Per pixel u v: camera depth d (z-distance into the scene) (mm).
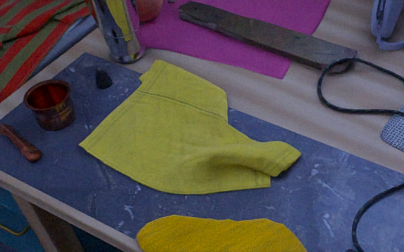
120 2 904
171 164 828
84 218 776
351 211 779
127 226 766
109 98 935
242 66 985
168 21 1076
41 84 887
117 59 988
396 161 839
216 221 760
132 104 919
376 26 992
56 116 867
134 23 954
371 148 857
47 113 858
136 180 816
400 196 795
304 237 752
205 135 870
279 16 1083
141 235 746
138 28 972
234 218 773
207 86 924
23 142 856
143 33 1052
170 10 1100
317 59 976
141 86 947
